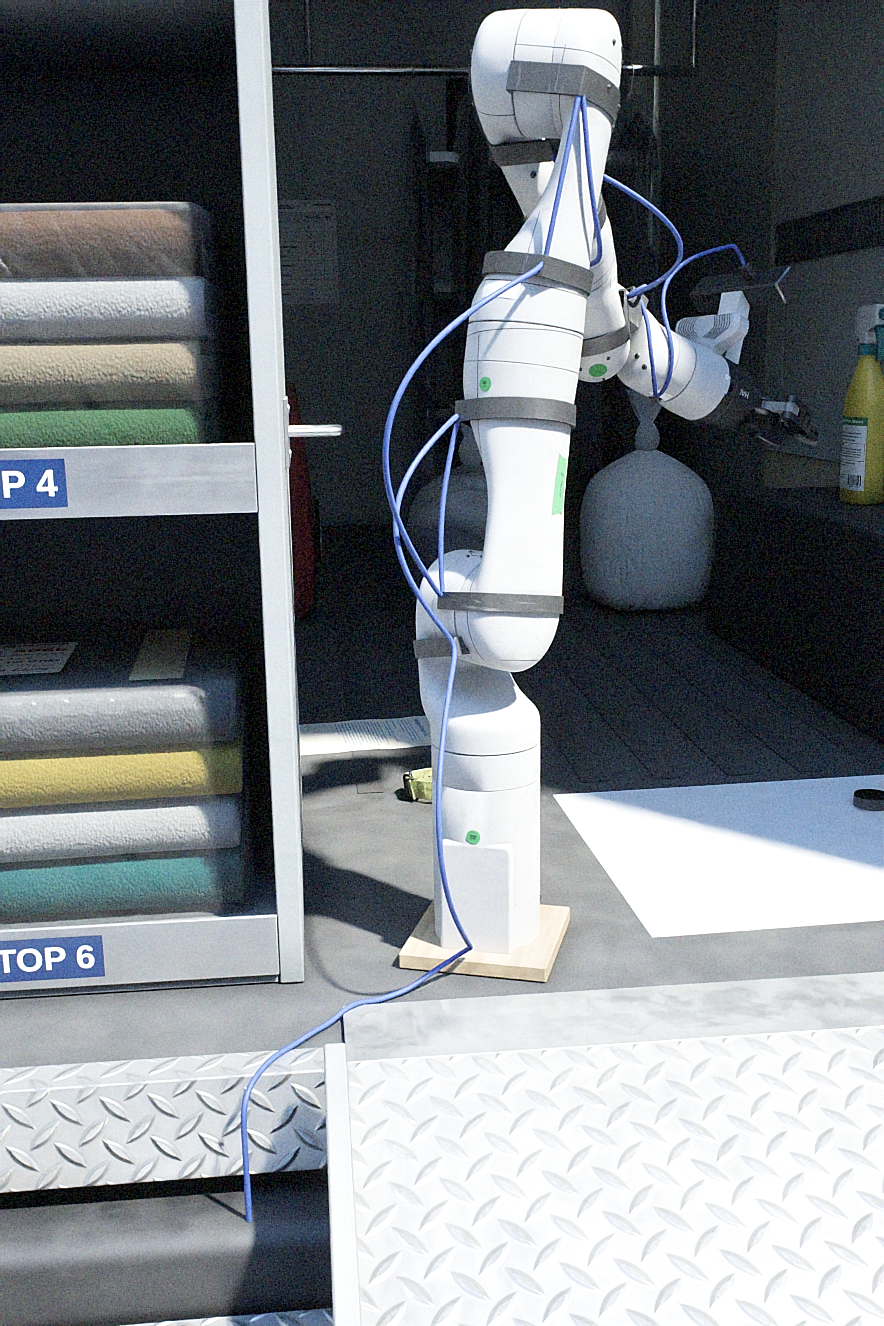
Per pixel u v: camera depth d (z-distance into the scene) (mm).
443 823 1103
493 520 1025
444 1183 869
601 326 1248
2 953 1057
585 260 1024
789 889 1263
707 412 1389
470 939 1109
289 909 1074
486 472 1032
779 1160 889
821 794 1533
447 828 1100
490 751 1070
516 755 1078
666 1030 992
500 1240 834
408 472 1005
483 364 1023
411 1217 847
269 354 977
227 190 1322
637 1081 945
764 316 3060
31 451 975
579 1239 835
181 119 1303
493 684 1114
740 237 3204
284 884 1069
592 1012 1021
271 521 1004
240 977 1086
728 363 1388
